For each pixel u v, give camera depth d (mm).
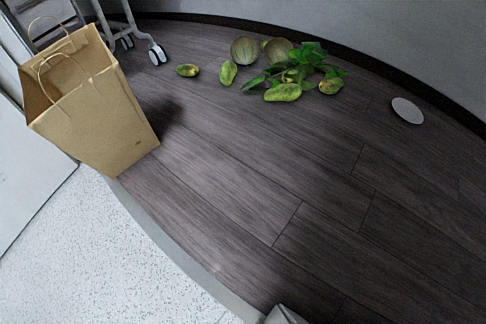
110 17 1897
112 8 1721
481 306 292
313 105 699
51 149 451
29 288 337
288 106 696
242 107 696
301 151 588
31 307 309
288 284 397
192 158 582
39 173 439
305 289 389
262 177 543
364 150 588
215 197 514
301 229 464
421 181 521
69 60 300
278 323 241
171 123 665
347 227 461
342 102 712
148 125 483
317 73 822
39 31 2527
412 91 772
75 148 323
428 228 439
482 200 465
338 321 344
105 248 431
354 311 352
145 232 460
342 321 343
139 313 352
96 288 372
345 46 843
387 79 824
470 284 332
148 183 538
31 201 437
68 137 287
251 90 750
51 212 478
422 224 447
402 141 609
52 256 401
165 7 1314
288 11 875
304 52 693
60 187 531
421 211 468
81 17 782
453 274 358
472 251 381
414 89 758
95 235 449
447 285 346
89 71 367
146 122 466
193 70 770
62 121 252
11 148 331
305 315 357
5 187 343
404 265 395
